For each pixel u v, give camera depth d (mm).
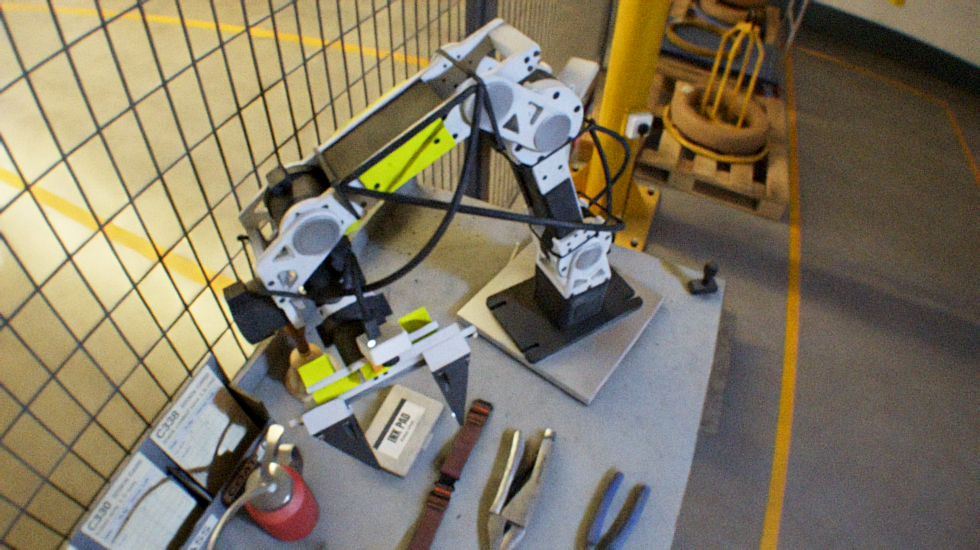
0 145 2751
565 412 737
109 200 2390
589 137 2551
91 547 470
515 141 506
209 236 2237
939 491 1504
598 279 759
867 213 2484
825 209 2484
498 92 453
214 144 2688
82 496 1448
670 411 739
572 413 736
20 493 1416
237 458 654
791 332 1976
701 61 3083
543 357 771
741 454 1644
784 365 1874
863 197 2571
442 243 944
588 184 2305
